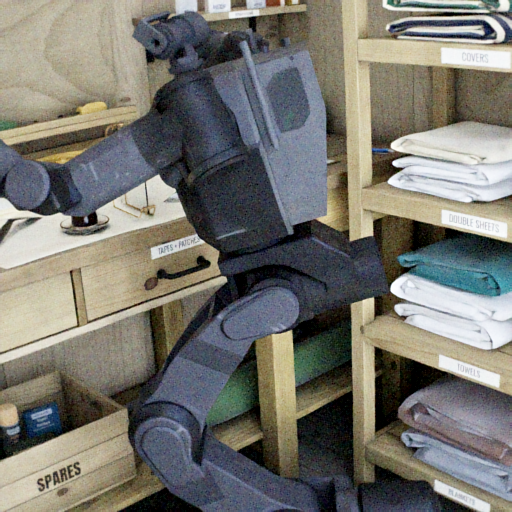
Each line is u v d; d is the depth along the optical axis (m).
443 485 2.098
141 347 2.557
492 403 2.111
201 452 1.689
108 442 2.001
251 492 1.692
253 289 1.525
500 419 2.030
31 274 1.591
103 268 1.745
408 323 2.153
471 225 1.824
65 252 1.641
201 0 2.425
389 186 2.046
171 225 1.795
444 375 2.309
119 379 2.526
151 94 2.383
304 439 2.615
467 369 1.941
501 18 1.730
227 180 1.403
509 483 1.990
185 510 1.944
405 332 2.103
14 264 1.586
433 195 1.951
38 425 2.184
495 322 1.988
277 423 2.212
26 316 1.643
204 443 1.718
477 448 2.013
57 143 2.214
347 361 2.646
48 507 1.918
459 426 2.069
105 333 2.455
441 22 1.801
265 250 1.502
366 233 2.090
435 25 1.821
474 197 1.875
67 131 2.106
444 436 2.098
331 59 2.522
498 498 2.002
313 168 1.415
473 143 1.902
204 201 1.421
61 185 1.275
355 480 2.353
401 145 2.020
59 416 2.263
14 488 1.844
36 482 1.882
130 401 2.462
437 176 1.927
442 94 2.201
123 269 1.780
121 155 1.257
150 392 1.641
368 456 2.284
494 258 1.976
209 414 2.242
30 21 2.065
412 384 2.598
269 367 2.169
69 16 2.136
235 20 2.526
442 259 2.027
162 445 1.600
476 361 1.927
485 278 1.947
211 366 1.592
